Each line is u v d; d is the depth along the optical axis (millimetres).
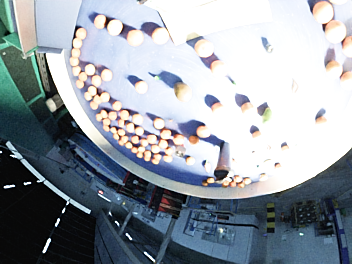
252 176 746
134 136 824
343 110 156
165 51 356
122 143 956
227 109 455
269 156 542
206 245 4586
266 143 490
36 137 908
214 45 289
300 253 2176
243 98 389
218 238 4616
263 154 551
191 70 387
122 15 260
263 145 507
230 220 4983
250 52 258
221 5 174
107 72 455
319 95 206
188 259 6805
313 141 333
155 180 1318
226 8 177
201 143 672
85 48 398
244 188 867
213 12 199
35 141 919
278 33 168
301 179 417
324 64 133
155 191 1768
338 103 162
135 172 1302
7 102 279
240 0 143
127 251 5143
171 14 185
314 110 252
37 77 468
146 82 489
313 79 191
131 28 303
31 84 447
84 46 388
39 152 1152
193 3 145
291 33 145
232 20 199
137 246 7229
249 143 538
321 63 139
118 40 350
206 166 775
